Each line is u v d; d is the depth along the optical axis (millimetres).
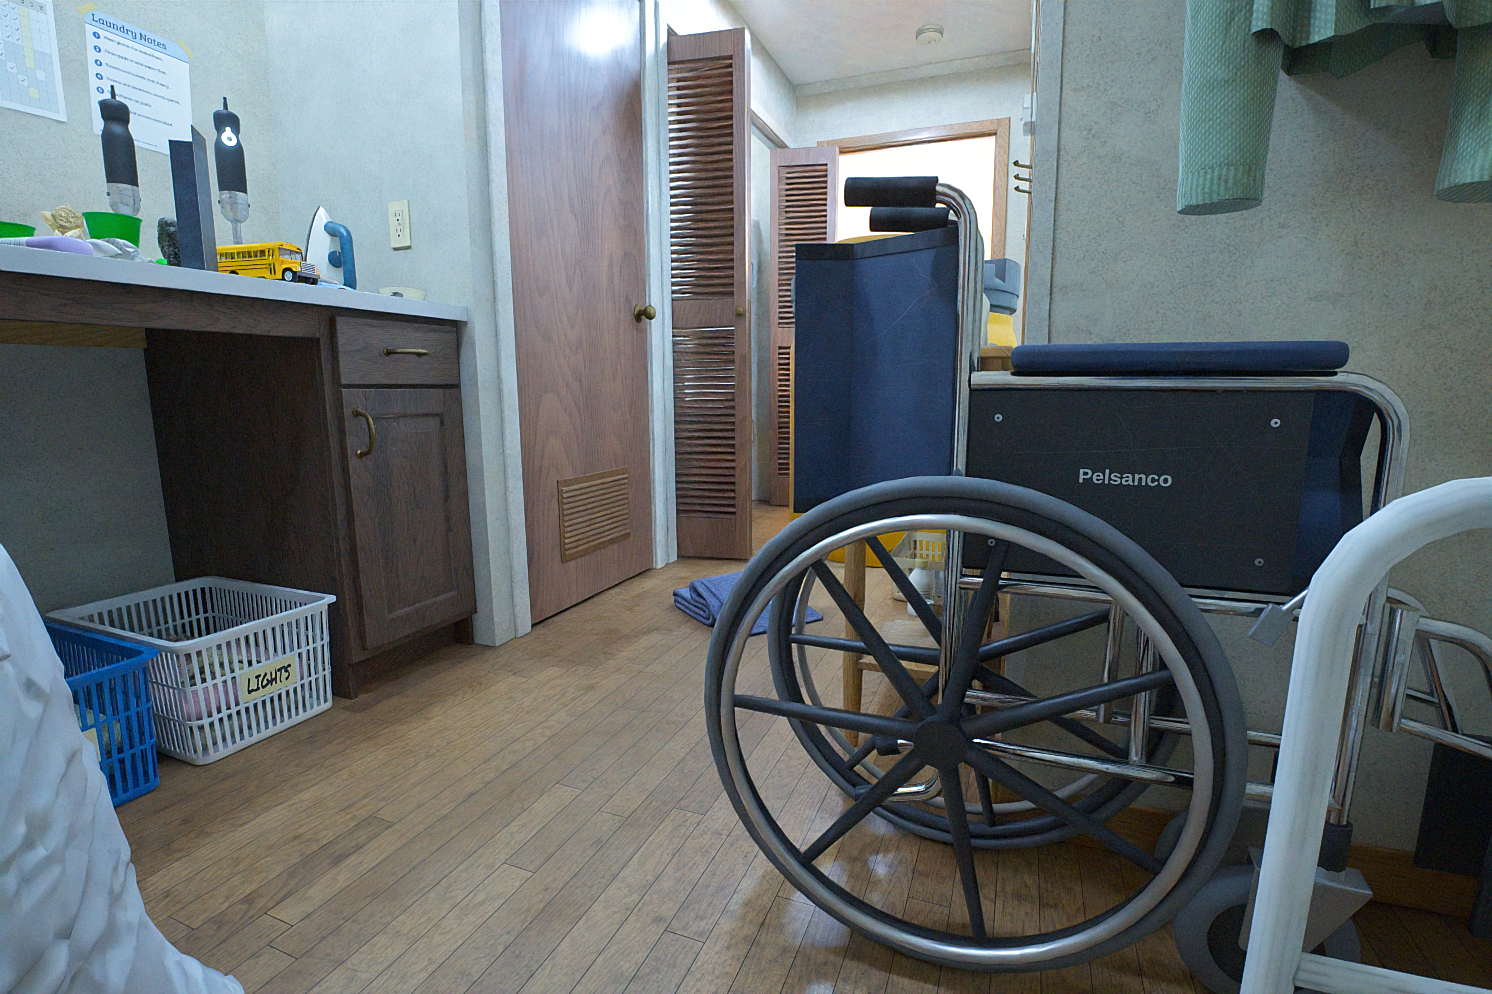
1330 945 686
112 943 493
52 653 486
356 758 1270
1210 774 640
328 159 1795
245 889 925
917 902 913
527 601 1925
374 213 1763
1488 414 780
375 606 1514
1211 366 647
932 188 717
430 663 1720
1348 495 677
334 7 1712
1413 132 766
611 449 2310
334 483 1425
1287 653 895
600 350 2216
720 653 848
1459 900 852
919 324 788
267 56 1823
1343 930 680
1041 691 1021
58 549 1474
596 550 2254
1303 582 674
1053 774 1033
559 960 818
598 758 1279
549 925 873
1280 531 661
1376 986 358
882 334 823
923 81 3596
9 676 437
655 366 2522
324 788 1171
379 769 1234
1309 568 676
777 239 3751
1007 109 3472
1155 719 848
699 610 2030
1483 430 784
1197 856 682
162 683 1215
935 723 748
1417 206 776
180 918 868
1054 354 694
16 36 1342
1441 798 742
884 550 997
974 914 779
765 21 3121
